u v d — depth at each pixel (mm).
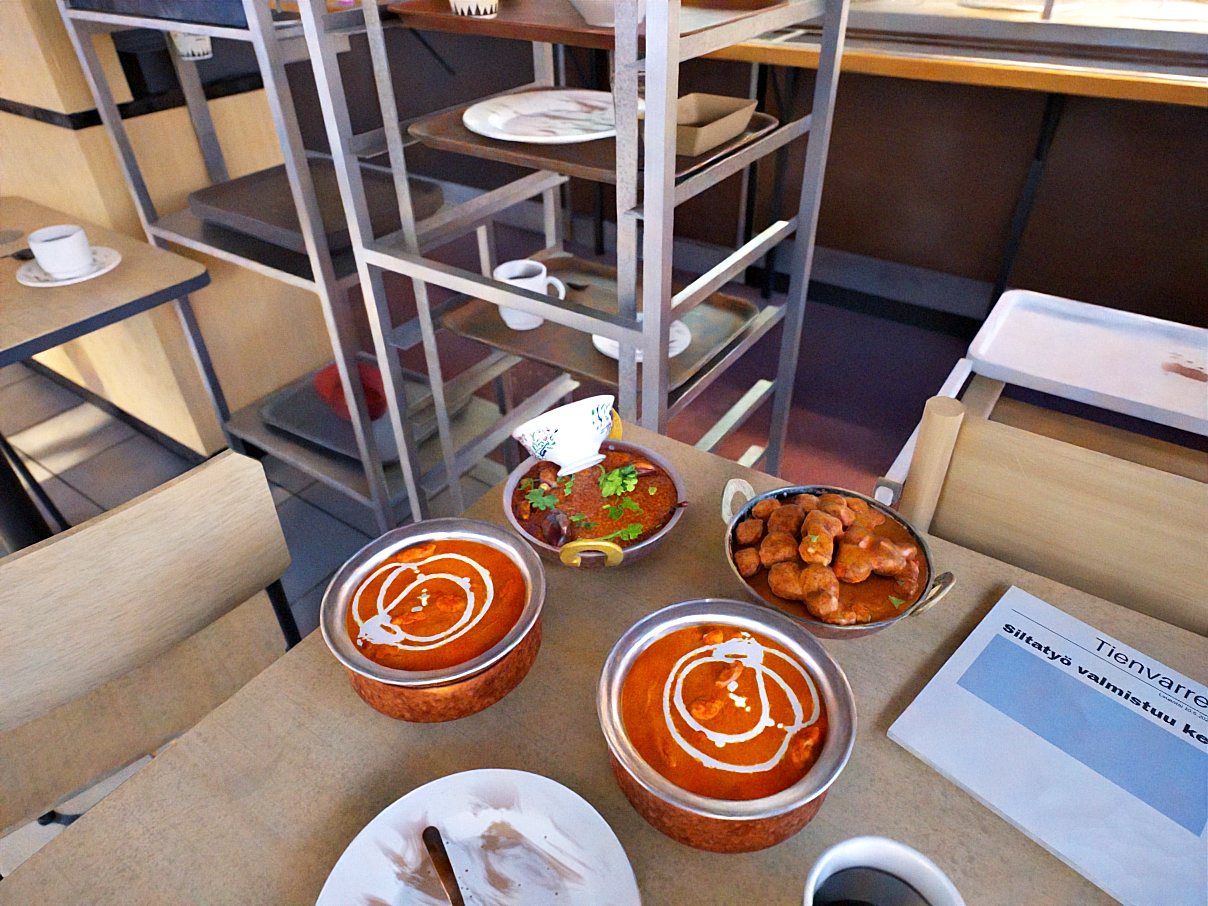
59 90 1413
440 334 2616
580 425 667
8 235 1362
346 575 590
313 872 481
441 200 1520
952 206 2299
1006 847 485
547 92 1171
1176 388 890
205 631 1010
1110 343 977
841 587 599
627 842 492
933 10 2146
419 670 530
